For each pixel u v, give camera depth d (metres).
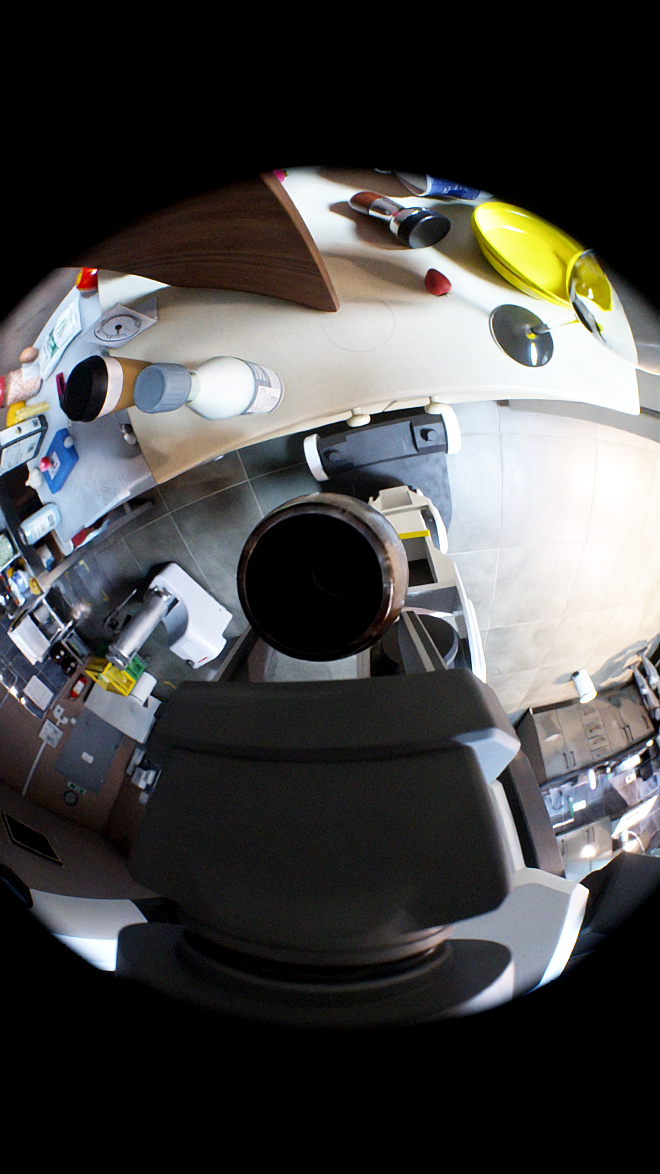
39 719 1.868
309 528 0.141
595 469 0.768
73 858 0.800
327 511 0.094
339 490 0.984
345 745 0.053
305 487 1.156
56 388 0.189
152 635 2.227
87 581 1.892
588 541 1.015
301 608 0.158
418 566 0.491
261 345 0.159
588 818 1.209
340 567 0.201
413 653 0.104
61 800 1.649
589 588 1.193
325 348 0.160
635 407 0.094
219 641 1.600
